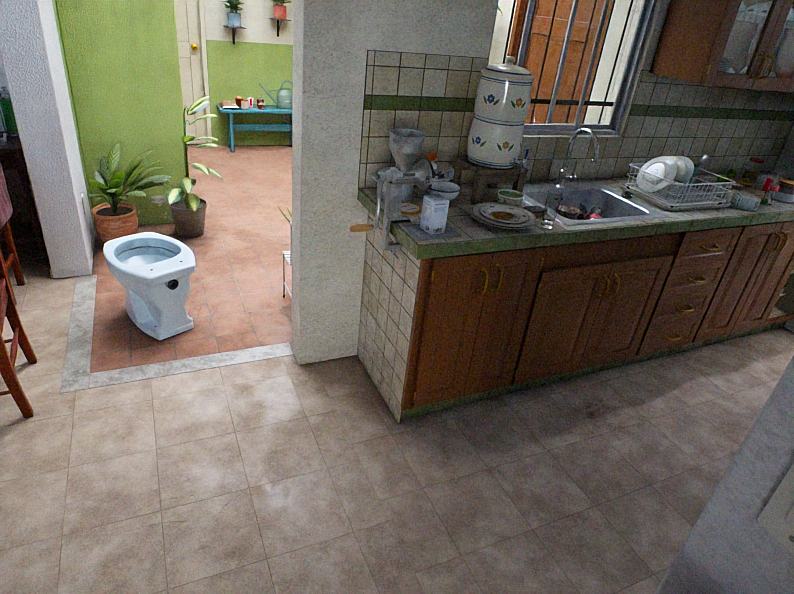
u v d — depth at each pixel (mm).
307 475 2053
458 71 2210
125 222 3390
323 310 2536
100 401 2276
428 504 1993
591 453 2312
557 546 1891
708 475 2265
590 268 2296
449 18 2092
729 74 2410
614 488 2152
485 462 2205
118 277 2551
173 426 2198
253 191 4674
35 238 3149
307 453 2149
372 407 2425
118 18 3183
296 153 2184
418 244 1848
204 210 3714
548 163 2646
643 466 2274
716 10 2275
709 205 2548
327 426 2292
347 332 2662
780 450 549
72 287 3032
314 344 2614
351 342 2704
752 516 585
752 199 2595
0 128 3086
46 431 2100
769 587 575
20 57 2526
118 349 2593
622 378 2817
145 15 3231
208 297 3091
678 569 686
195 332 2782
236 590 1637
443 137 2334
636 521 2019
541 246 2122
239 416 2288
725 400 2740
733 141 3141
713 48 2312
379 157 2256
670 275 2565
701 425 2548
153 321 2785
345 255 2436
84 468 1968
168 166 3717
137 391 2354
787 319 3372
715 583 638
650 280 2522
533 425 2430
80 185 3176
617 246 2330
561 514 2014
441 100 2242
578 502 2072
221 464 2054
